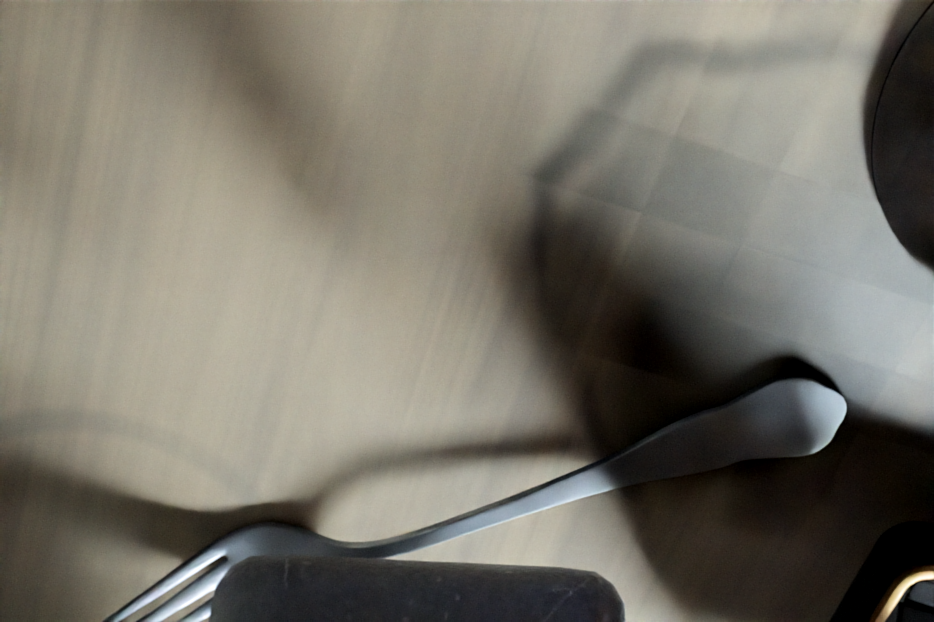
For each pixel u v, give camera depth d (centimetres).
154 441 25.2
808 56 21.0
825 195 22.4
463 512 26.3
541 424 25.1
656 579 27.4
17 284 23.2
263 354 24.1
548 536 26.7
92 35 20.6
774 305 23.6
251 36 20.7
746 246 22.9
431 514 26.3
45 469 25.5
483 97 21.3
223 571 26.5
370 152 21.9
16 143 21.7
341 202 22.4
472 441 25.3
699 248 22.9
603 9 20.5
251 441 25.2
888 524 26.7
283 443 25.3
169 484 25.8
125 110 21.4
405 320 23.7
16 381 24.3
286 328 23.8
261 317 23.6
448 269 23.1
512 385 24.6
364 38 20.7
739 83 21.3
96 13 20.4
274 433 25.1
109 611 27.7
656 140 21.8
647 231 22.7
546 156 21.9
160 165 21.9
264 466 25.6
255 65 21.0
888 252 23.1
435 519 26.4
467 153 21.9
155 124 21.5
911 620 25.6
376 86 21.2
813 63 21.1
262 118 21.5
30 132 21.5
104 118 21.4
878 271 23.2
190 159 21.9
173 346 24.0
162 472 25.6
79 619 27.8
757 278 23.3
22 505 26.0
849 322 23.8
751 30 20.8
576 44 20.9
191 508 26.1
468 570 7.1
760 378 24.5
